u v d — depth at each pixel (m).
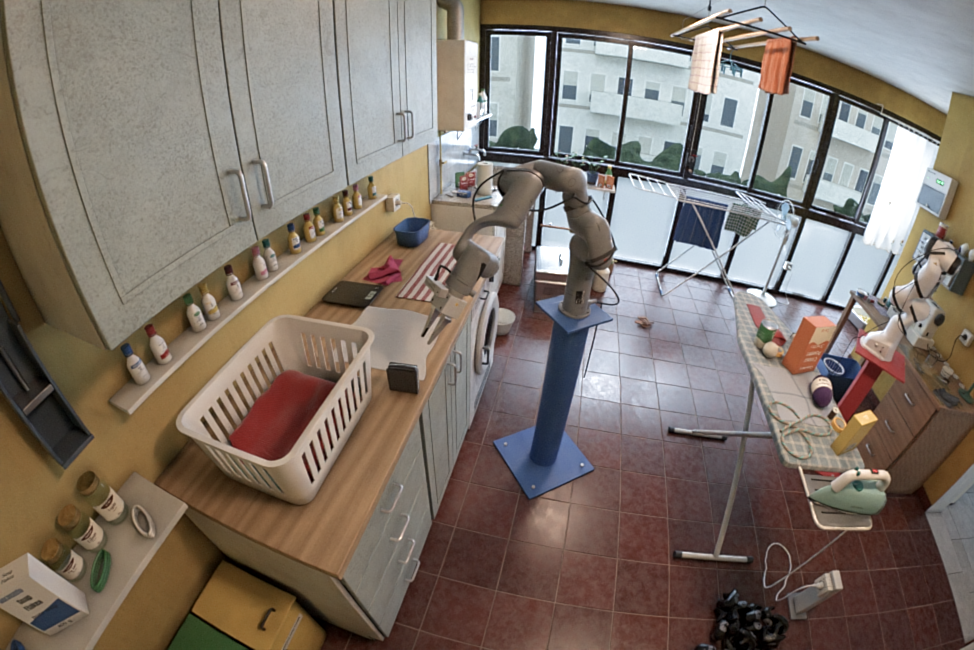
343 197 1.644
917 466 1.431
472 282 1.081
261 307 1.271
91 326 0.464
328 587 0.874
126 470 0.784
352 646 1.277
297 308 1.478
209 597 0.988
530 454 2.055
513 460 2.041
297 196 0.893
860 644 0.992
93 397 0.687
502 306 3.244
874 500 0.745
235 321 1.157
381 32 1.048
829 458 0.951
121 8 0.336
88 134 0.371
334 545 0.801
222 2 0.503
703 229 3.054
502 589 1.501
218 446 0.743
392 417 1.119
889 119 2.181
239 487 0.900
